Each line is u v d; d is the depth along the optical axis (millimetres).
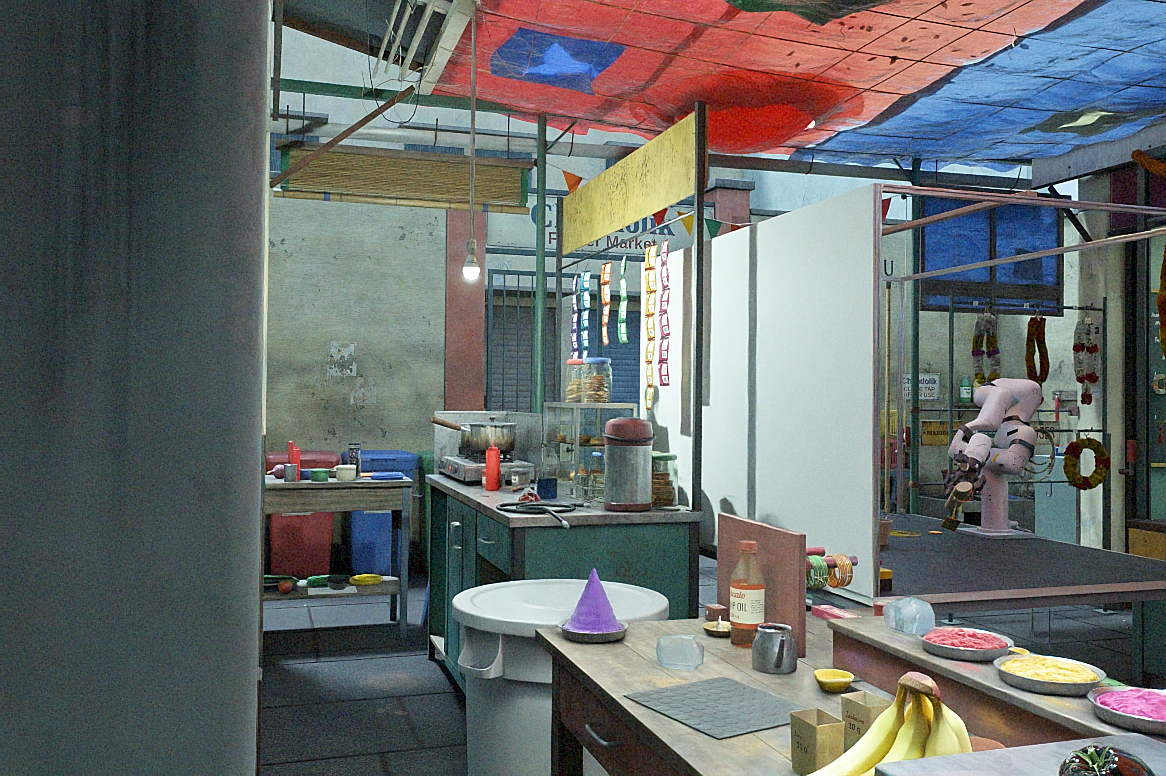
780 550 1948
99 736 414
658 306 3952
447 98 4999
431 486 4636
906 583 2757
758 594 1942
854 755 1191
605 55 4222
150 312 423
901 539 3634
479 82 4747
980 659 1543
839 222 2720
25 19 410
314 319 7040
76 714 412
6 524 405
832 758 1272
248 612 439
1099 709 1271
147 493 421
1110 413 5963
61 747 410
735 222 8071
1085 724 1257
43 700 408
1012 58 4122
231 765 432
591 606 2008
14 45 408
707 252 3524
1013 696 1377
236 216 435
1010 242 6131
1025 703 1355
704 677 1744
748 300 3221
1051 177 5937
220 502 430
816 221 2833
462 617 2458
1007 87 4492
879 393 2567
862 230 2615
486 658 2432
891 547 3432
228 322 432
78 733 412
